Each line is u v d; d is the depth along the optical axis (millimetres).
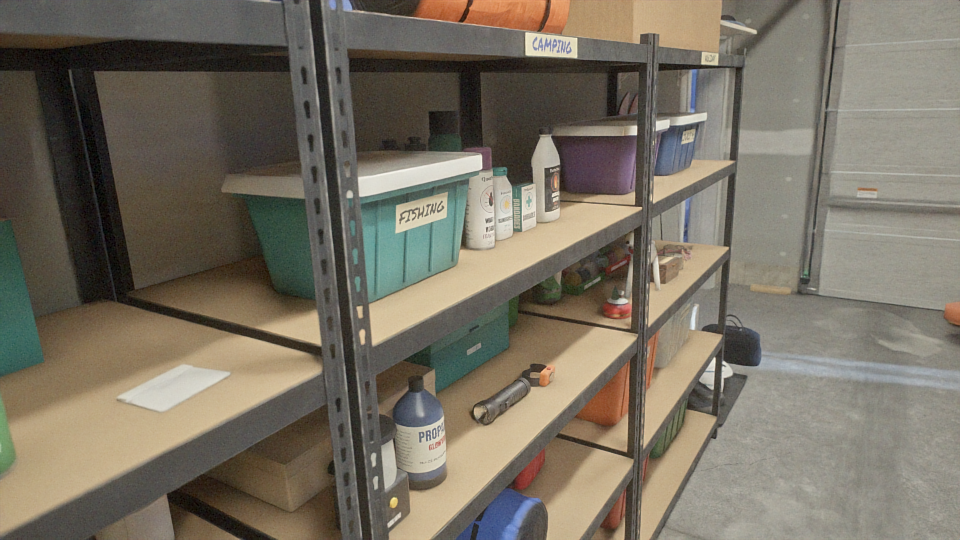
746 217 5364
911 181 4625
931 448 3001
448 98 1989
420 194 1114
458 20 1140
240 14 656
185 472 665
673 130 2350
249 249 1430
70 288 1122
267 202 1061
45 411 735
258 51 782
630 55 1585
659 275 2406
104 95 1132
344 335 862
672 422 2871
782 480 2802
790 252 5245
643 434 2068
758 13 4947
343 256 825
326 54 756
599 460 2048
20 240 1049
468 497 1186
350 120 802
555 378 1658
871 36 4542
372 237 1030
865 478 2795
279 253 1095
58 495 576
